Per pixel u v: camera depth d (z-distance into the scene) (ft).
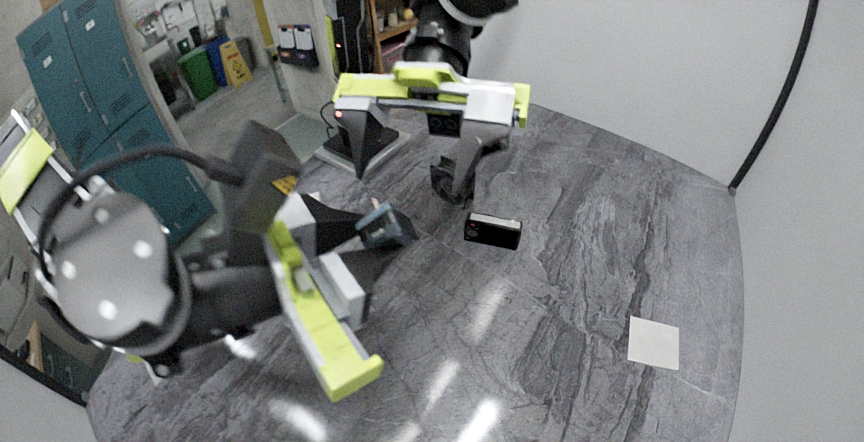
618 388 1.226
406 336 1.458
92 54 2.168
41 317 1.929
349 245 1.826
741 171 1.919
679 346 1.317
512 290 1.612
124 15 2.899
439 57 0.799
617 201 2.025
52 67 1.462
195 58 9.219
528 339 1.430
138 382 1.130
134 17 8.765
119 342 0.219
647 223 1.886
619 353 1.341
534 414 1.191
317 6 5.419
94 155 2.947
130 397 1.049
